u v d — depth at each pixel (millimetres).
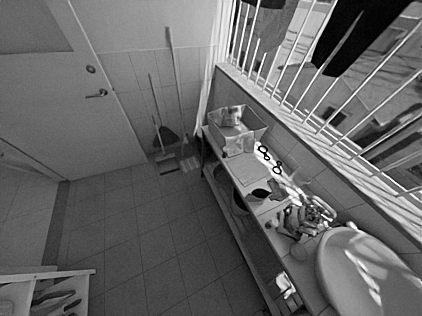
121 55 1070
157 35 1070
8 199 1499
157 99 1440
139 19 969
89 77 978
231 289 1156
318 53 579
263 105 981
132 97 1327
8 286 698
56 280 1135
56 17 740
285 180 881
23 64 827
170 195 1619
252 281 1193
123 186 1656
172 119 1699
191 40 1182
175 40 1138
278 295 991
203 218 1484
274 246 657
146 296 1106
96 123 1238
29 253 1231
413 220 535
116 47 1027
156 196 1603
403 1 375
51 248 1257
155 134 1764
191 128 1940
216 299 1115
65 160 1416
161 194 1622
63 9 729
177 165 1873
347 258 640
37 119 1064
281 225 687
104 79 1016
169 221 1449
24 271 951
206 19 1119
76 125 1193
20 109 983
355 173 658
